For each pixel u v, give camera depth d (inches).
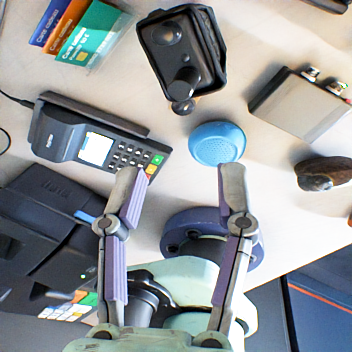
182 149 16.89
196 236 18.45
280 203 18.38
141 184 5.95
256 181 17.57
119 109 15.87
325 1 10.35
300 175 15.05
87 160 16.39
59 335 33.32
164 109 15.46
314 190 13.99
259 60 13.22
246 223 4.58
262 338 47.04
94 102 15.84
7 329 31.32
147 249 23.61
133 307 12.76
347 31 11.94
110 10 11.72
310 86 12.20
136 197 5.60
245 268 4.29
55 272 17.69
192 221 18.41
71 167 19.14
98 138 15.31
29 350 30.90
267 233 20.29
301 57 12.86
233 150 13.69
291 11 11.80
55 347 32.22
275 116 13.27
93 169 18.96
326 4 10.42
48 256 17.99
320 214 18.46
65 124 14.14
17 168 19.96
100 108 16.02
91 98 15.72
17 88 16.01
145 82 14.69
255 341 45.93
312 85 12.16
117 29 12.83
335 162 14.15
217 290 4.00
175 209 20.18
